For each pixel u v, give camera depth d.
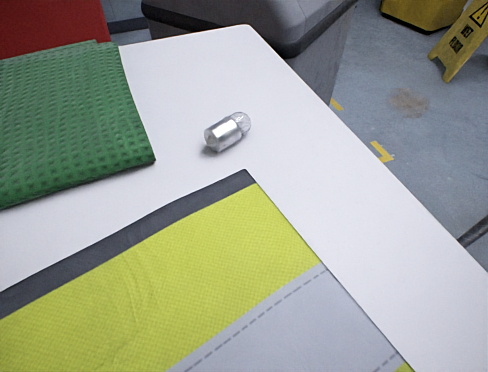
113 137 0.165
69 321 0.113
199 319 0.114
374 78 1.566
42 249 0.137
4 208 0.152
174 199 0.154
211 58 0.249
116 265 0.128
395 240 0.137
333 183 0.159
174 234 0.137
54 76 0.213
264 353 0.106
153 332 0.111
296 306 0.116
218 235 0.136
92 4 0.492
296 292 0.120
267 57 0.249
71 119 0.180
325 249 0.134
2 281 0.127
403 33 1.901
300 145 0.179
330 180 0.161
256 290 0.120
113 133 0.168
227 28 0.287
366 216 0.145
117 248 0.133
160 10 0.596
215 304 0.117
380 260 0.131
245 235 0.136
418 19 1.861
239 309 0.116
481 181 1.102
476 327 0.113
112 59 0.225
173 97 0.213
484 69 1.605
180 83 0.225
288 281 0.123
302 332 0.110
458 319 0.114
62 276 0.125
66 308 0.116
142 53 0.257
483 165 1.154
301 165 0.168
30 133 0.172
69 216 0.149
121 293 0.120
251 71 0.235
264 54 0.252
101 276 0.125
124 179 0.164
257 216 0.143
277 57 0.248
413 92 1.478
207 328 0.112
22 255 0.135
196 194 0.152
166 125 0.193
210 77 0.230
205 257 0.130
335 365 0.104
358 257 0.132
